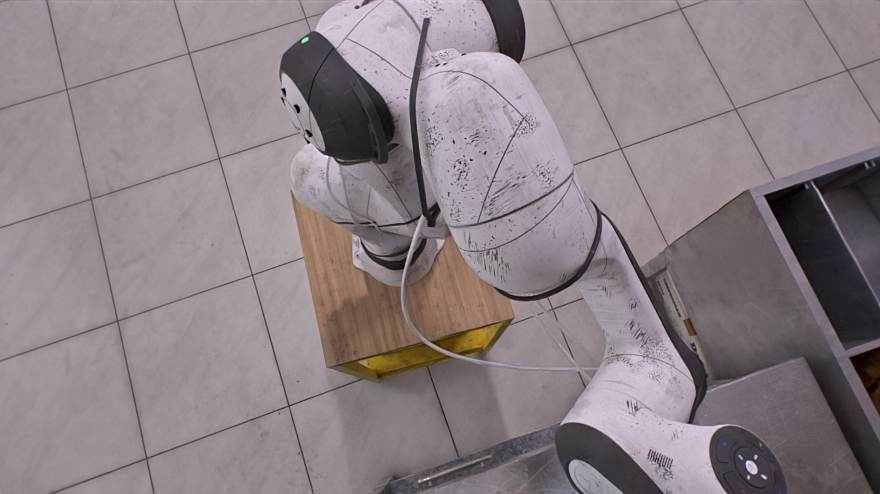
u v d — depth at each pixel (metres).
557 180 0.404
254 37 2.112
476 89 0.381
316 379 1.790
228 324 1.835
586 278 0.470
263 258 1.892
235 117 2.027
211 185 1.960
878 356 1.047
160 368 1.800
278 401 1.773
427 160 0.417
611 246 0.474
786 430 0.936
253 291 1.863
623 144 1.998
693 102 2.040
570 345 1.816
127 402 1.773
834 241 0.999
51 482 1.714
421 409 1.765
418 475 1.528
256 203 1.943
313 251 1.122
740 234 1.073
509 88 0.388
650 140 2.001
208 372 1.796
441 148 0.398
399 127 0.434
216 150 1.994
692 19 2.129
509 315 1.088
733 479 0.432
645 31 2.116
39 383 1.789
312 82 0.418
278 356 1.808
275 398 1.775
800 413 0.943
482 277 0.448
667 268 1.412
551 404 1.769
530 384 1.785
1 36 2.113
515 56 0.486
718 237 1.146
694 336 1.560
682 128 2.013
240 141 2.003
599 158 1.984
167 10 2.142
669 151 1.990
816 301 0.951
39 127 2.017
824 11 2.136
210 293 1.862
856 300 0.995
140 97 2.048
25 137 2.007
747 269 1.087
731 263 1.133
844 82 2.058
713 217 1.138
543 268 0.417
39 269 1.884
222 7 2.146
